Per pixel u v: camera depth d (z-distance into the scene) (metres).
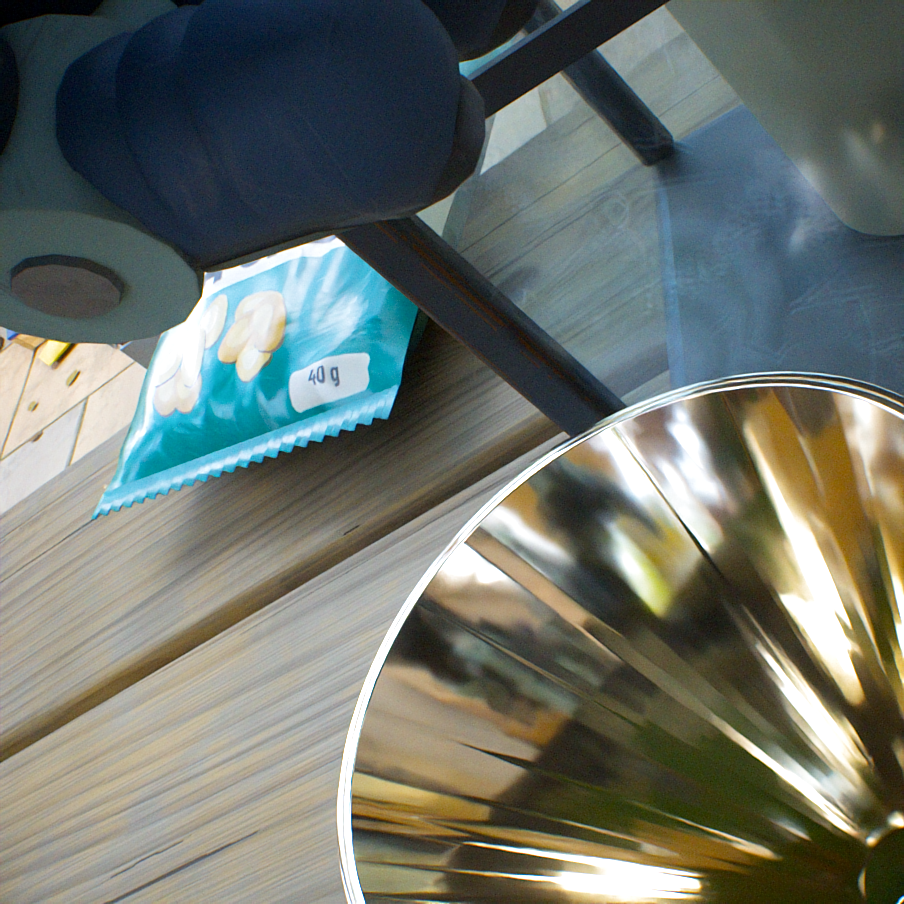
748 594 0.122
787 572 0.119
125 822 0.333
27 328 0.064
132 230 0.056
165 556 0.409
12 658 0.437
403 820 0.111
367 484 0.356
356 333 0.345
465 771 0.117
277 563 0.362
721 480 0.117
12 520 0.514
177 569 0.398
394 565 0.324
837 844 0.128
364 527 0.347
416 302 0.199
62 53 0.059
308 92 0.051
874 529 0.108
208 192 0.055
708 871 0.121
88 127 0.055
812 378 0.105
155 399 0.398
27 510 0.510
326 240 0.373
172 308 0.062
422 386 0.369
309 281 0.368
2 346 3.447
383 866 0.106
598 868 0.116
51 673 0.411
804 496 0.112
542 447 0.314
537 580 0.124
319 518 0.362
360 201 0.056
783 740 0.127
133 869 0.318
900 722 0.121
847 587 0.115
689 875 0.119
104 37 0.060
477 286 0.199
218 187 0.055
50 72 0.058
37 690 0.410
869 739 0.124
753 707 0.126
